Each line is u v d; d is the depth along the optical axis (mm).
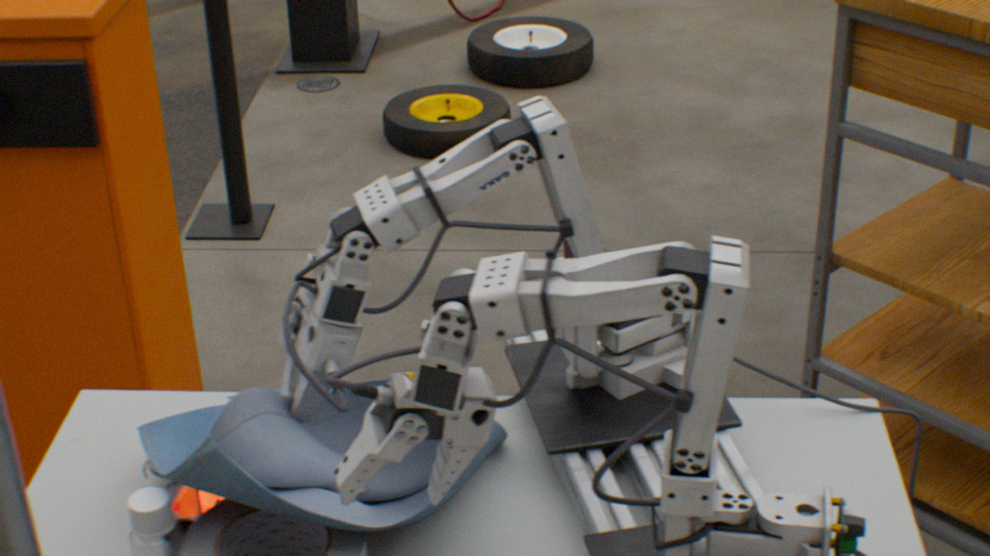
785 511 898
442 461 925
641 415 1124
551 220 3702
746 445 1146
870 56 2310
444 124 4031
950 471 2614
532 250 3558
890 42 2271
